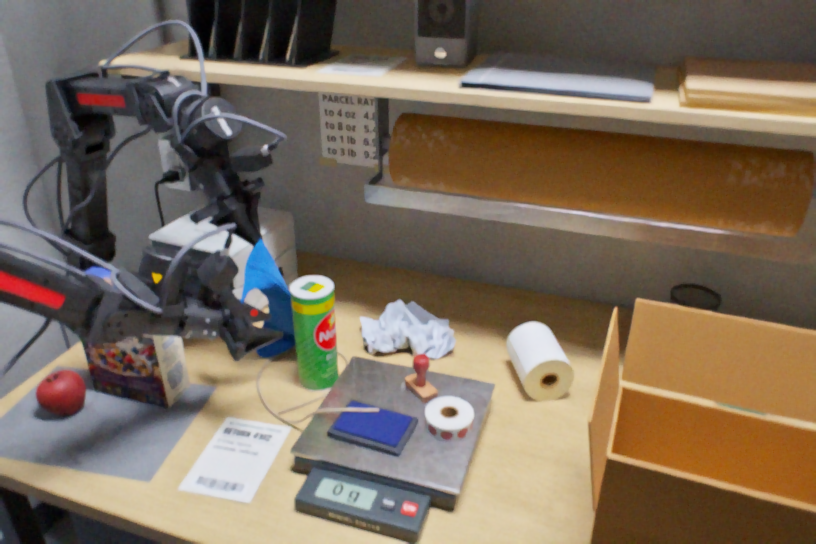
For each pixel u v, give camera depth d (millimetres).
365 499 839
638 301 801
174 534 825
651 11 1051
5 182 1612
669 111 839
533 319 1251
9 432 984
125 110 997
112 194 1647
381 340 1141
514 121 1210
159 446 958
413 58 1131
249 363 1133
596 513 643
